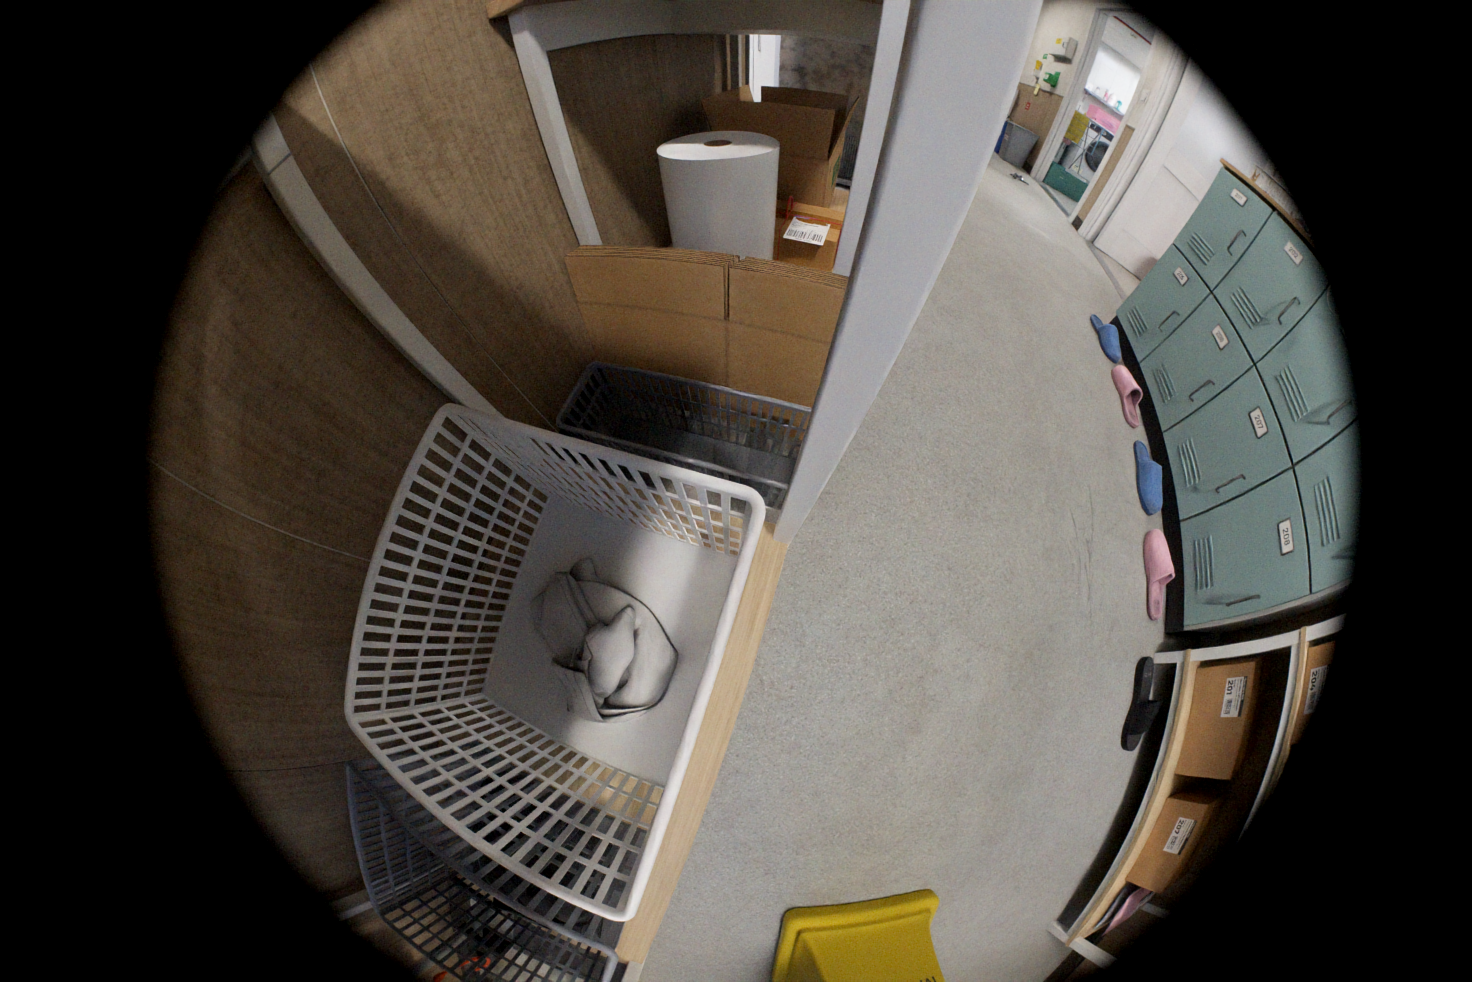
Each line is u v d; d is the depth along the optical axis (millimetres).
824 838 392
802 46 600
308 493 157
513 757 263
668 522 379
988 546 591
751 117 463
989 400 721
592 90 279
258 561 94
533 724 351
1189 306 445
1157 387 641
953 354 772
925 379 737
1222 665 231
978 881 301
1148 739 361
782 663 522
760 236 446
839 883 345
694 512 473
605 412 631
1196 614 370
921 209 66
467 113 155
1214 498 390
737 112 456
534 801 209
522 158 264
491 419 254
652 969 209
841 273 395
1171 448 576
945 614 546
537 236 362
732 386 596
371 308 168
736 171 332
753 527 222
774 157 342
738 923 301
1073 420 712
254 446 90
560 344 506
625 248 424
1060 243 1166
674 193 372
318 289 117
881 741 465
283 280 77
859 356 123
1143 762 333
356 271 137
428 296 246
